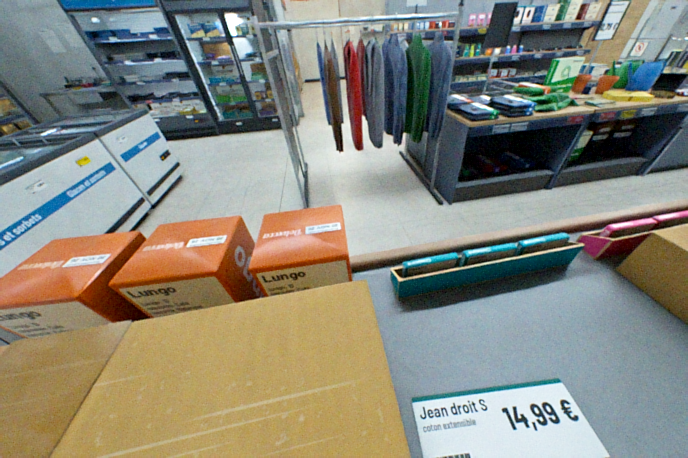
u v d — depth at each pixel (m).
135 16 3.788
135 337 0.101
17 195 1.472
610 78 2.275
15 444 0.075
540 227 0.379
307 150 3.760
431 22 3.827
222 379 0.087
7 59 3.899
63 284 0.165
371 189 2.738
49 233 1.602
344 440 0.072
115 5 3.213
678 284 0.265
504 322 0.276
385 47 2.461
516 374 0.234
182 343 0.098
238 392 0.083
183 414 0.079
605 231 0.331
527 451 0.191
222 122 4.414
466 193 2.396
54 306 0.162
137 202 2.347
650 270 0.287
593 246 0.339
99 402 0.083
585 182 2.626
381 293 0.314
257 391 0.083
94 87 4.033
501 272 0.312
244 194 2.785
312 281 0.189
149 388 0.085
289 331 0.099
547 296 0.299
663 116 2.404
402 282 0.282
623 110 2.057
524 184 2.469
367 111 2.069
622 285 0.306
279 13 4.160
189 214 2.514
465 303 0.297
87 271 0.174
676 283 0.266
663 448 0.190
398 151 3.560
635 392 0.219
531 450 0.191
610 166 2.512
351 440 0.072
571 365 0.238
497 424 0.205
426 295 0.308
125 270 0.173
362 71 2.454
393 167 3.152
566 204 2.341
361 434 0.073
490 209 2.336
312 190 2.783
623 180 2.635
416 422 0.208
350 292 0.113
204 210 2.560
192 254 0.182
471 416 0.210
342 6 8.009
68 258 0.185
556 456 0.188
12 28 3.699
